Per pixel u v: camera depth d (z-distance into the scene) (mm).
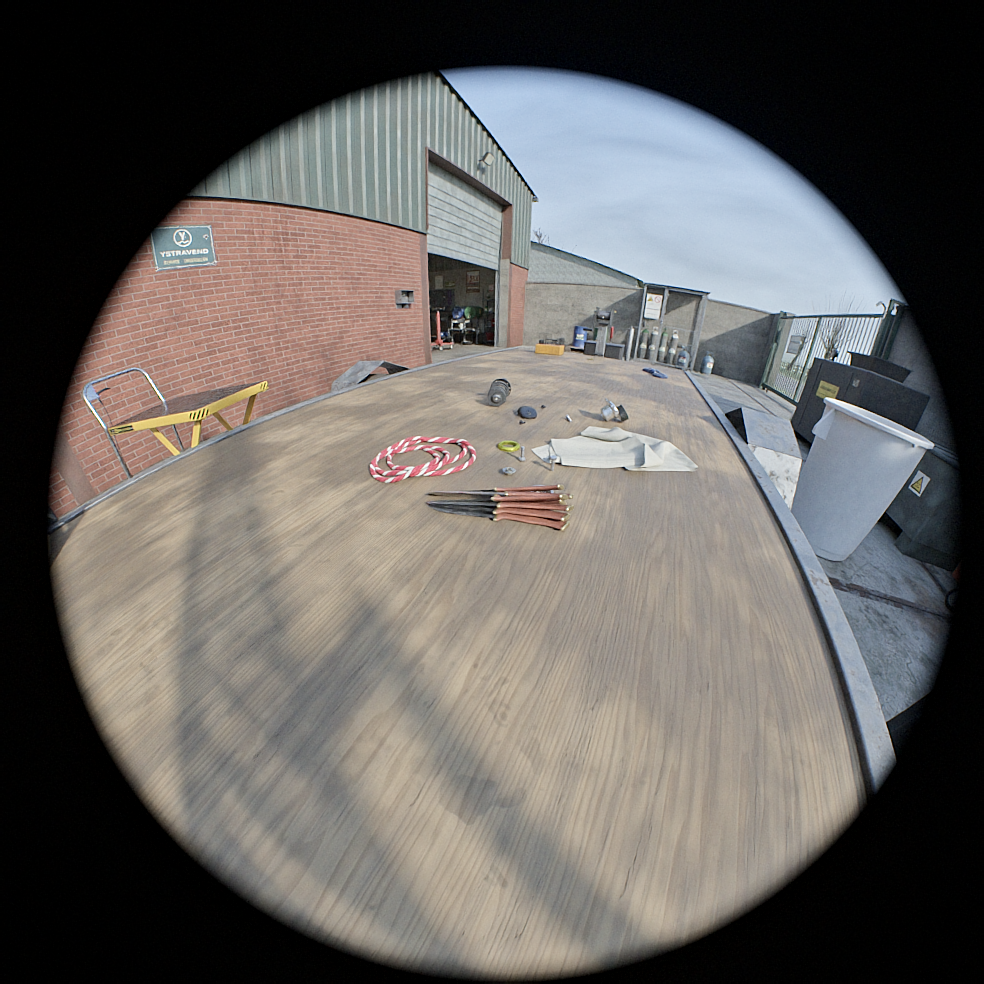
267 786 199
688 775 222
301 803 194
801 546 476
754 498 640
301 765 220
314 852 165
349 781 217
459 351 7330
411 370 1775
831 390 2247
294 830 175
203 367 2243
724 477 722
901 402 1636
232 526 506
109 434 928
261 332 2661
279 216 2232
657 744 249
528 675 314
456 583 420
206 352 2217
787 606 378
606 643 346
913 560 1203
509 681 309
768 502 617
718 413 1250
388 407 1125
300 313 2988
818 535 1210
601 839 187
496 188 5260
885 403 1720
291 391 3267
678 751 242
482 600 398
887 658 751
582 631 361
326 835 177
